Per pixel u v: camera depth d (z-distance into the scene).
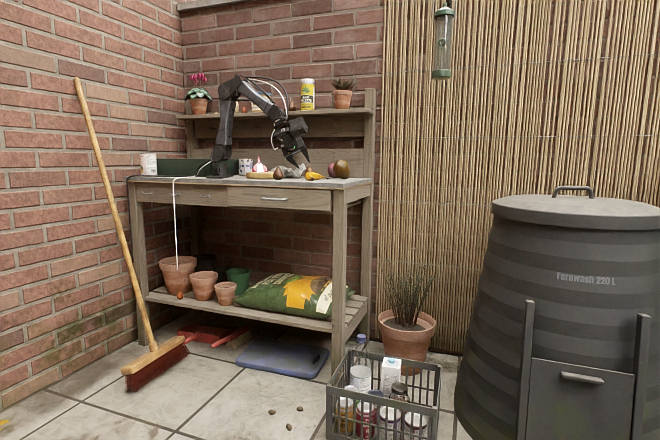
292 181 1.525
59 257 1.602
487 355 1.283
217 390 1.583
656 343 1.105
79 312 1.701
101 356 1.820
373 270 1.968
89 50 1.669
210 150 2.149
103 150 1.762
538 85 1.600
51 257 1.571
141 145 1.963
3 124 1.381
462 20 1.648
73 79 1.611
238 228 2.222
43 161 1.518
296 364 1.732
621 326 1.070
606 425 1.062
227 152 1.717
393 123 1.811
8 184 1.408
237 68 2.080
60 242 1.602
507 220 1.256
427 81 1.731
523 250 1.188
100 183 1.758
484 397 1.281
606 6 1.486
